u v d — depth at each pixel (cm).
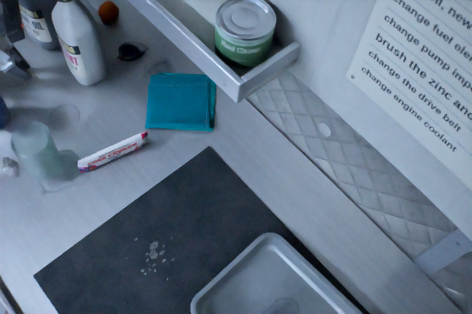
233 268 80.1
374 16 55.9
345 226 87.6
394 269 84.0
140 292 79.7
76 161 91.3
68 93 98.9
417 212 75.6
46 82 100.0
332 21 63.0
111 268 81.4
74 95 98.7
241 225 86.5
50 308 77.6
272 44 75.8
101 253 82.6
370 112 68.2
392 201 79.7
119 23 109.1
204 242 84.6
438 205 67.6
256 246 82.1
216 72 70.4
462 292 77.5
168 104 97.6
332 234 86.8
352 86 68.0
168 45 106.4
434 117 57.8
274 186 90.9
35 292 78.7
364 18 57.9
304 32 69.3
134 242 83.9
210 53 69.7
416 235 79.5
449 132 57.1
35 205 86.5
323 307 79.5
